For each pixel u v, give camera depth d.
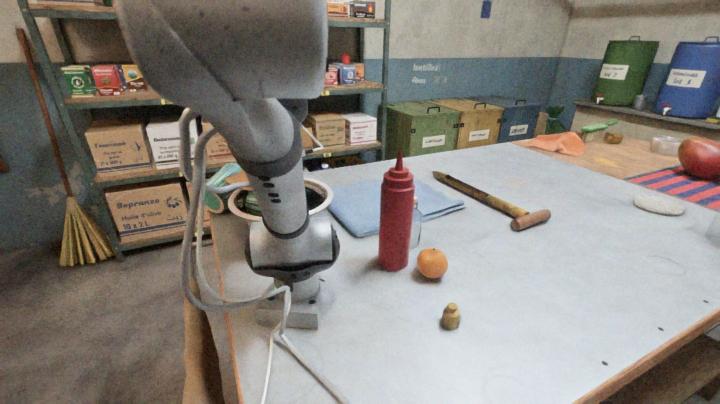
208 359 0.557
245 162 0.220
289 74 0.140
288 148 0.223
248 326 0.470
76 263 1.930
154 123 1.880
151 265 1.954
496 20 2.927
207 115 0.172
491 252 0.643
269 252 0.433
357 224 0.696
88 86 1.611
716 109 2.476
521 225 0.703
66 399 1.236
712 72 2.160
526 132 2.911
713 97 2.226
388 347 0.442
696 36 2.500
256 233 0.438
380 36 2.532
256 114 0.190
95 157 1.731
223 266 0.590
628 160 1.153
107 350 1.428
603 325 0.483
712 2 2.393
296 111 0.402
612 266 0.609
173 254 2.055
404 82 2.777
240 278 0.562
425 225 0.731
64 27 1.767
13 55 1.727
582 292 0.545
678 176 1.021
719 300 0.534
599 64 3.118
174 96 0.143
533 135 2.967
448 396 0.383
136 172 1.840
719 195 0.899
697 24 2.483
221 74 0.135
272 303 0.472
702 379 1.104
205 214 2.112
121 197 1.864
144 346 1.450
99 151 1.729
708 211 0.815
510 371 0.413
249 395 0.380
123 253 2.055
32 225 2.057
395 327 0.473
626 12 2.859
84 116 1.952
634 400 1.035
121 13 0.116
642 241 0.687
